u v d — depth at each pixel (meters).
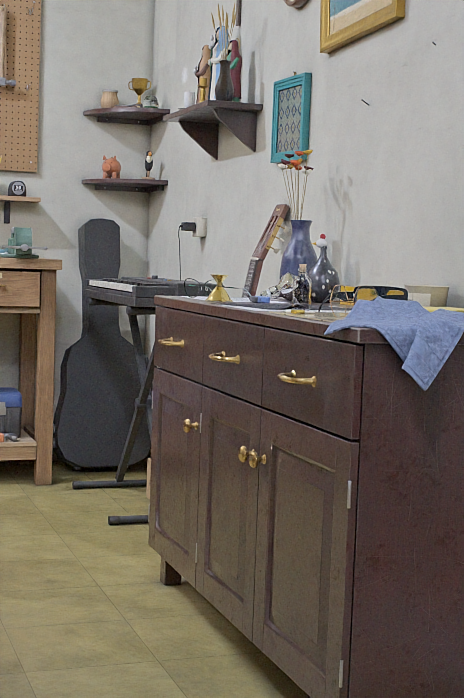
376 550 2.013
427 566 2.050
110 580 3.212
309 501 2.151
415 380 1.946
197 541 2.792
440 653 2.076
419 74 2.738
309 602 2.148
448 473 2.047
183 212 4.545
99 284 4.254
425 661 2.067
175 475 2.975
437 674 2.077
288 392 2.248
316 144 3.313
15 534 3.692
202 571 2.753
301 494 2.187
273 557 2.333
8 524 3.822
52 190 4.896
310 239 3.350
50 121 4.867
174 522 2.981
